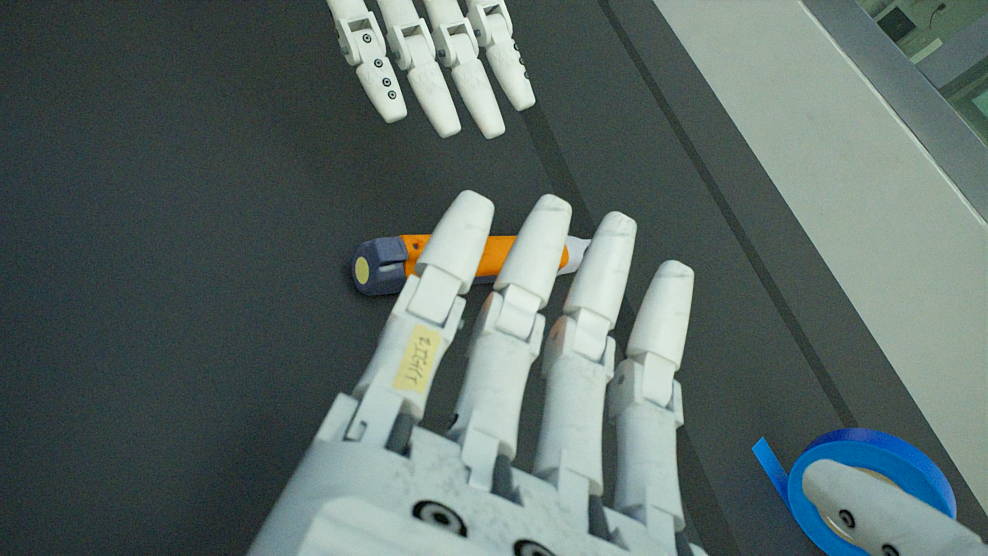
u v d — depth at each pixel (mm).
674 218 433
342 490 67
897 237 615
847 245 655
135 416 149
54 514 128
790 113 711
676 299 141
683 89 651
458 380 221
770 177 730
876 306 629
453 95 335
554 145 378
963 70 608
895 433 470
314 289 204
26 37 188
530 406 236
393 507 67
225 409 163
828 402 421
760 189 619
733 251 470
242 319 181
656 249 386
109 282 163
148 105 203
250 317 183
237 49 247
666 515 105
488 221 129
